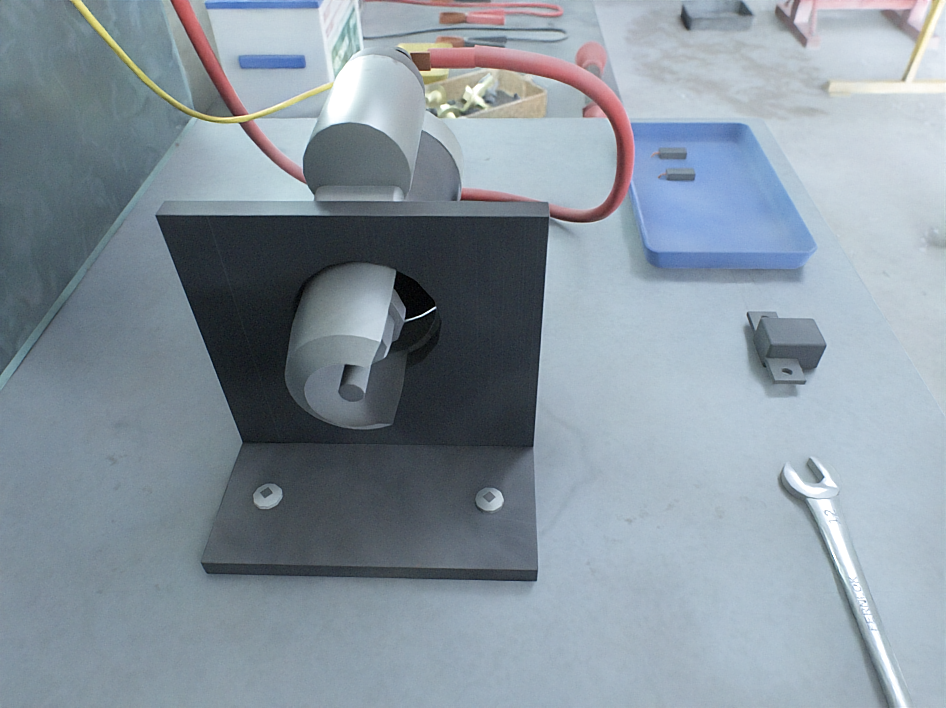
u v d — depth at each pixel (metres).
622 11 3.535
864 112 2.643
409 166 0.305
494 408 0.376
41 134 0.487
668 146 0.673
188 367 0.467
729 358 0.464
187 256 0.312
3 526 0.378
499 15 1.261
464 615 0.337
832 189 2.241
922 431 0.415
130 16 0.603
